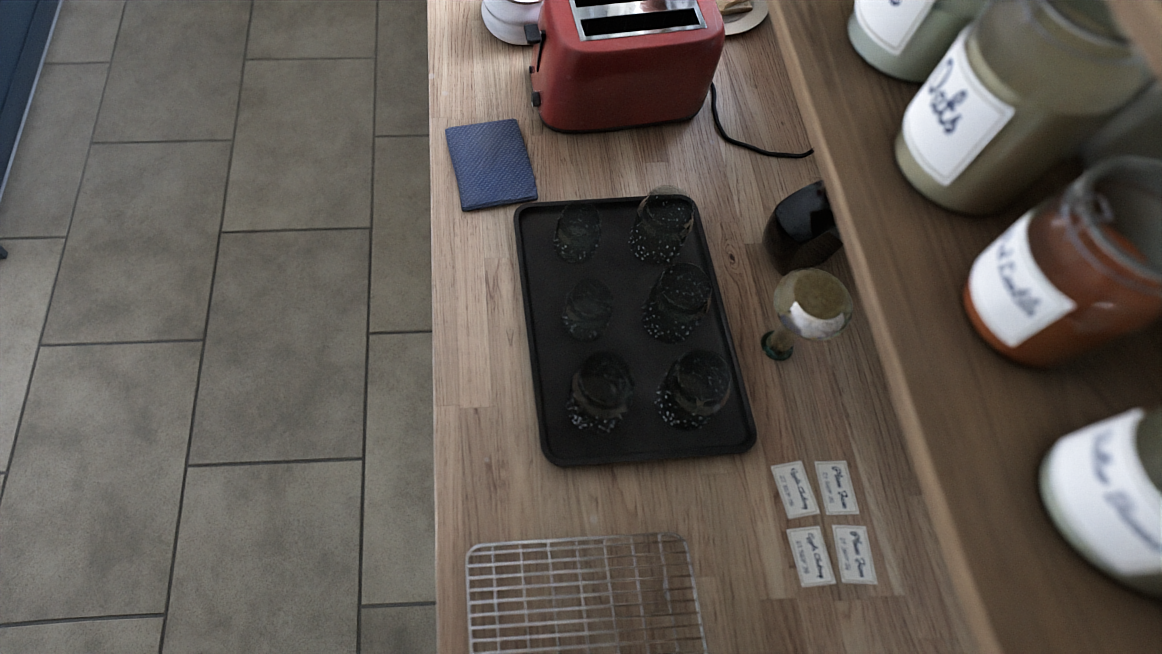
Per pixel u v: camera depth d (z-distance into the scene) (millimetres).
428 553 1812
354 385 2012
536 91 1306
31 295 2127
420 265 2190
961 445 635
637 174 1277
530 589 961
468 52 1408
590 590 962
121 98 2477
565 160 1289
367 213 2275
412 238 2234
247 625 1730
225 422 1959
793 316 988
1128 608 582
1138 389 663
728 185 1269
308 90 2507
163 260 2188
